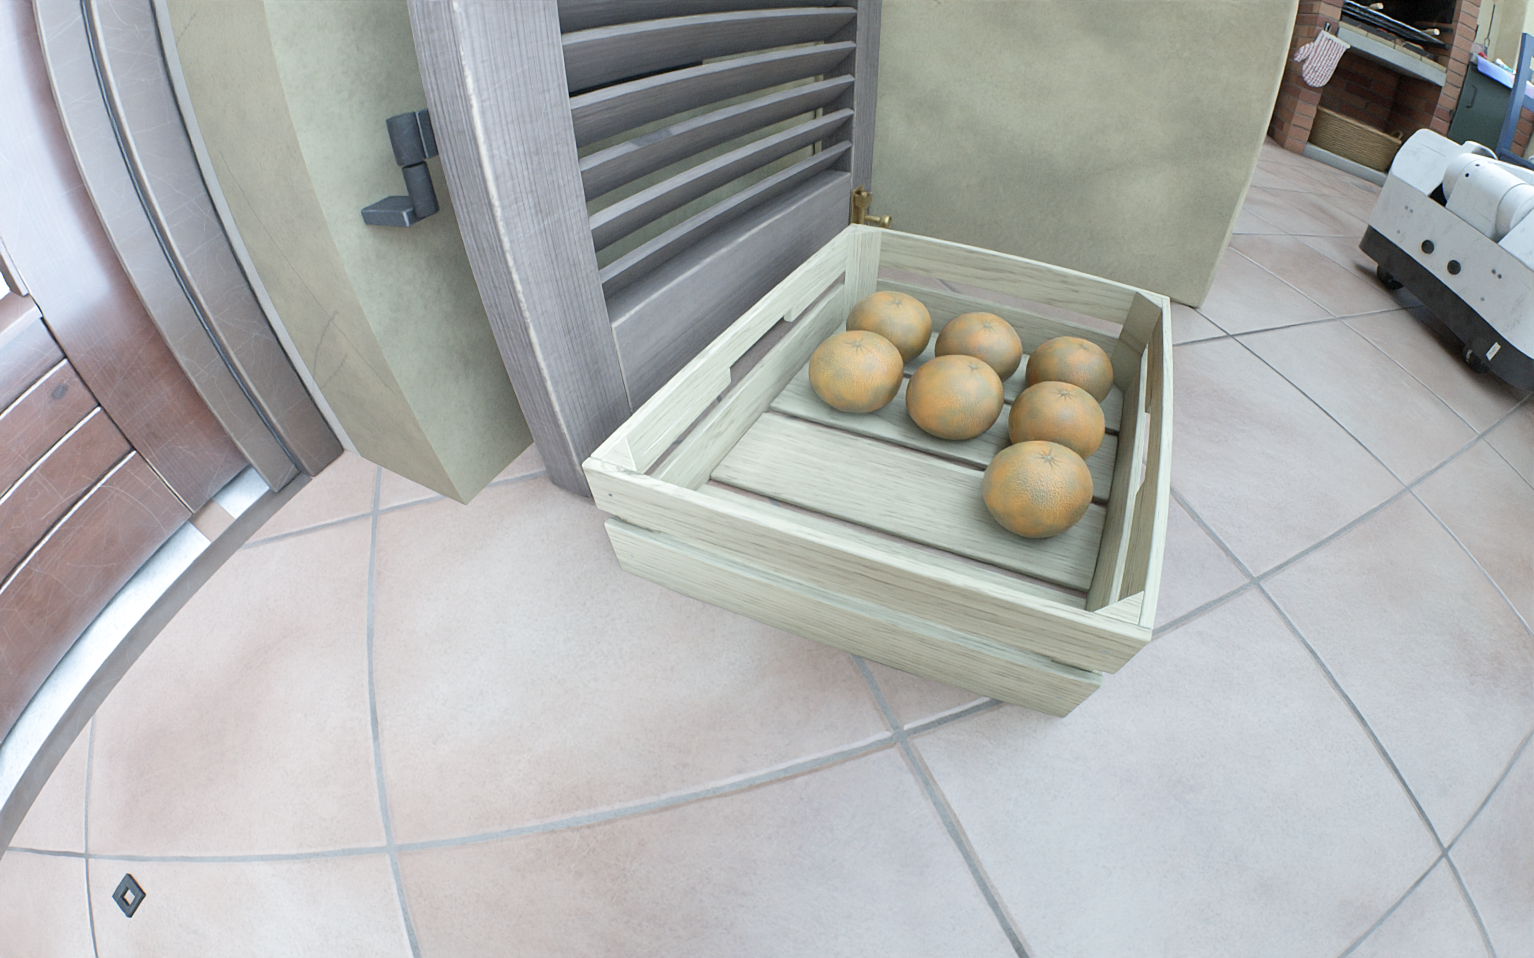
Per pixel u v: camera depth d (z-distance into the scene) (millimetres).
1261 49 443
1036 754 340
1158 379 434
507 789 322
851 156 644
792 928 268
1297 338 699
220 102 234
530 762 336
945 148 716
